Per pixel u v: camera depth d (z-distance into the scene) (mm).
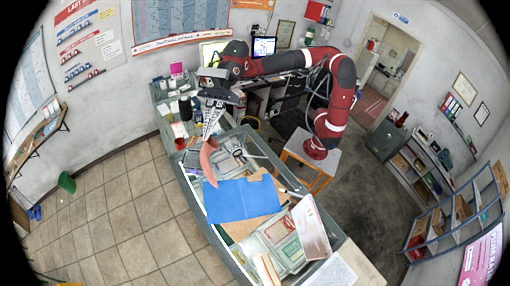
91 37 594
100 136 1313
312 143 1138
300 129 1334
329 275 557
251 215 694
